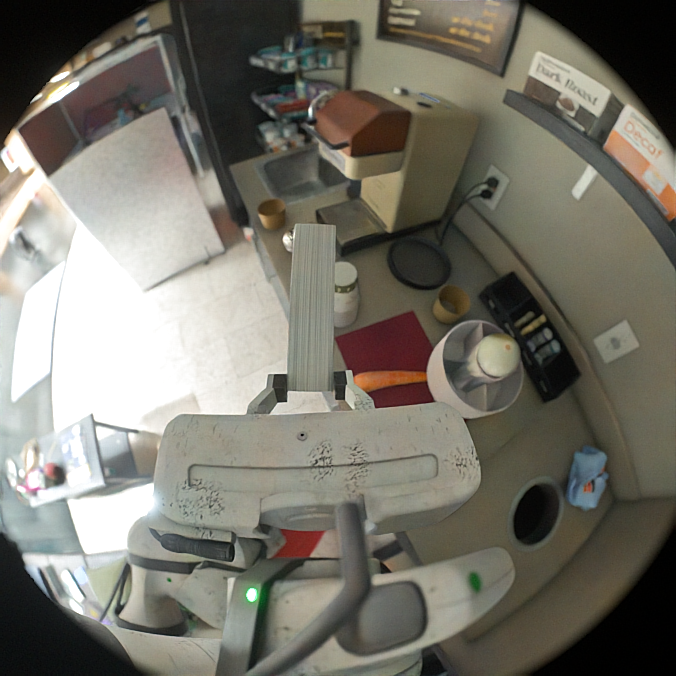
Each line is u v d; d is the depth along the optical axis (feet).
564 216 1.371
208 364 4.982
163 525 0.343
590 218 1.166
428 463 0.441
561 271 1.613
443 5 0.851
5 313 5.483
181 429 0.475
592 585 0.709
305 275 0.706
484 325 1.638
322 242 0.722
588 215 1.171
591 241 1.240
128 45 5.317
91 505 3.488
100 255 6.341
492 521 1.412
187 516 0.336
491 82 1.203
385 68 2.009
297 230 0.720
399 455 0.450
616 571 0.627
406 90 1.314
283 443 0.469
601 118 0.512
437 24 1.076
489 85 1.239
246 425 0.497
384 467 0.440
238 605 0.197
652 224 0.497
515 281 2.014
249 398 4.740
